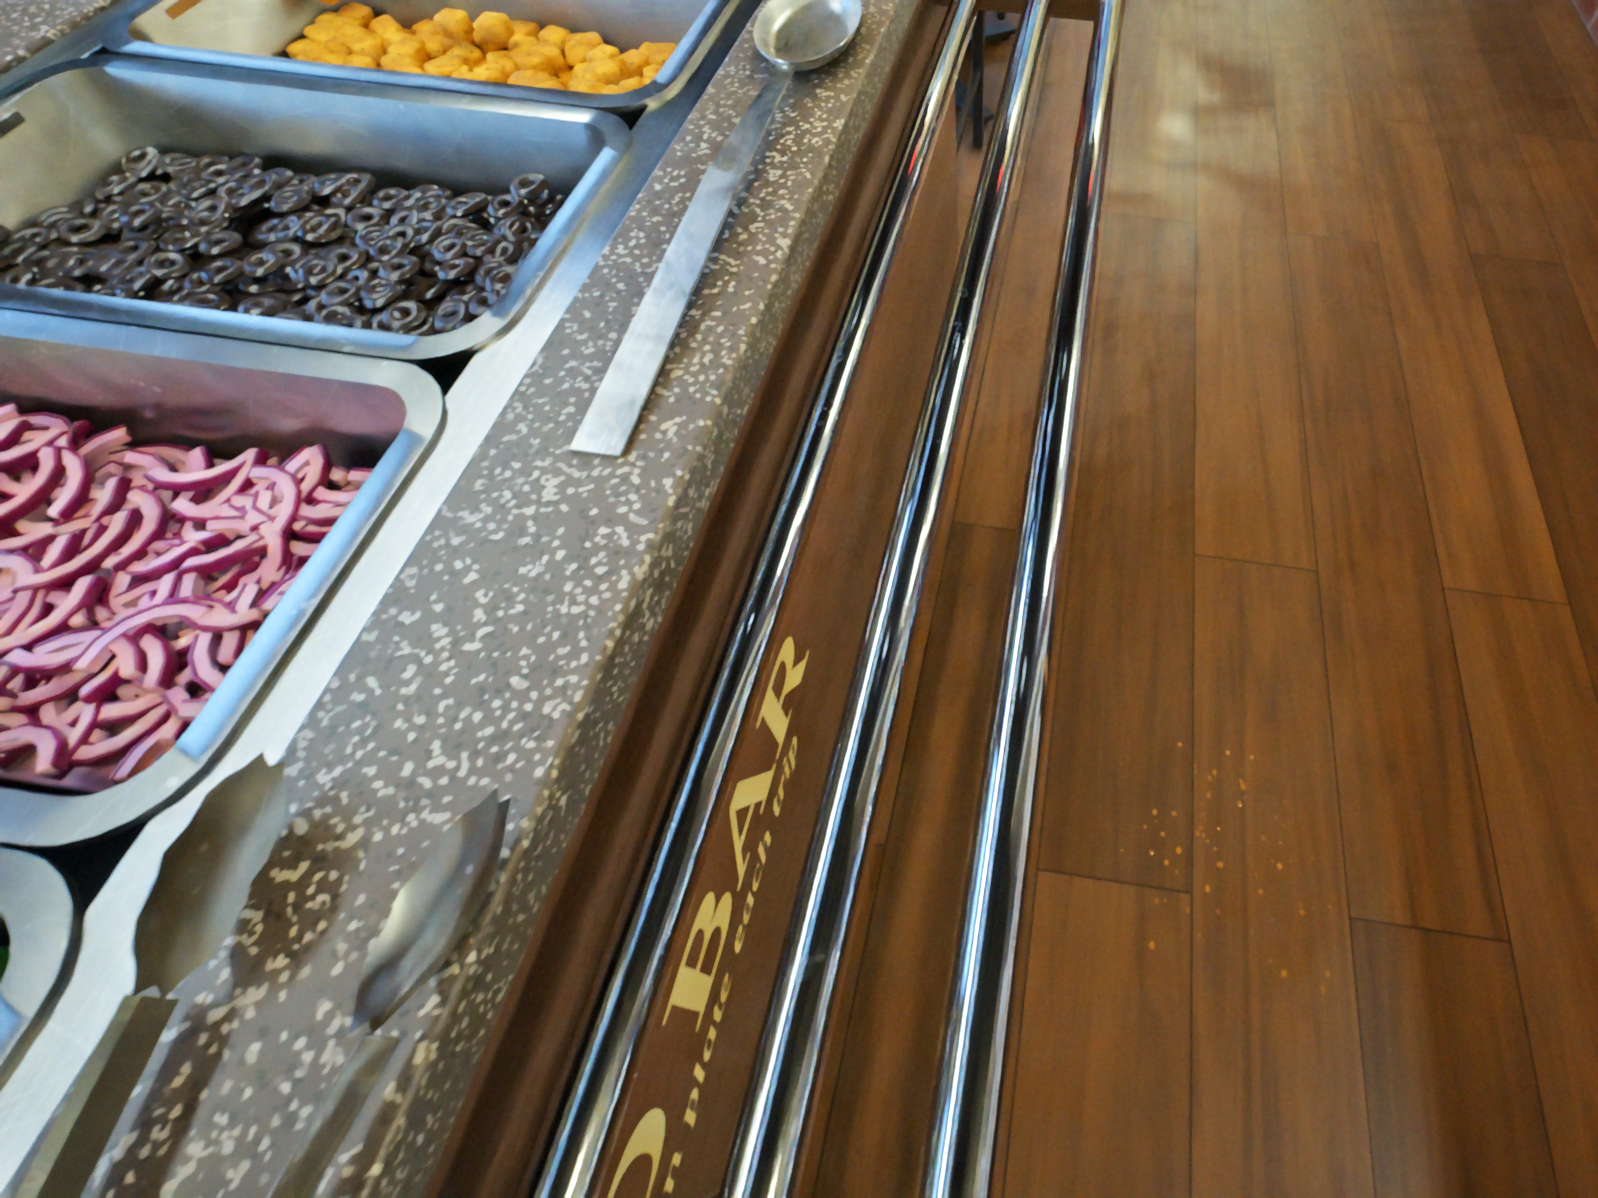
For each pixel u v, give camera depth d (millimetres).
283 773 236
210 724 254
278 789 236
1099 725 1114
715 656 324
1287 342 1545
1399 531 1311
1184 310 1585
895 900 984
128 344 341
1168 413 1435
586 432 318
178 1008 211
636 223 394
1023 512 370
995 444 1383
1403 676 1170
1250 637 1196
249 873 229
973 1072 249
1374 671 1173
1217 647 1186
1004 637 335
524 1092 293
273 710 260
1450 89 2079
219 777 248
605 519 300
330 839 235
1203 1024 923
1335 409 1454
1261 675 1163
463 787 245
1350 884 1011
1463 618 1226
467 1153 264
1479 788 1083
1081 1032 914
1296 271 1661
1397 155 1906
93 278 424
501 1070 277
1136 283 1624
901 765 1075
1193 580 1247
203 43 521
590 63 556
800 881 281
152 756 293
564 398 331
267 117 465
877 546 790
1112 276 1634
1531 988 954
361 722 255
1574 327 1595
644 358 337
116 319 349
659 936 268
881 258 460
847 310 434
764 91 437
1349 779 1084
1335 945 972
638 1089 391
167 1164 194
